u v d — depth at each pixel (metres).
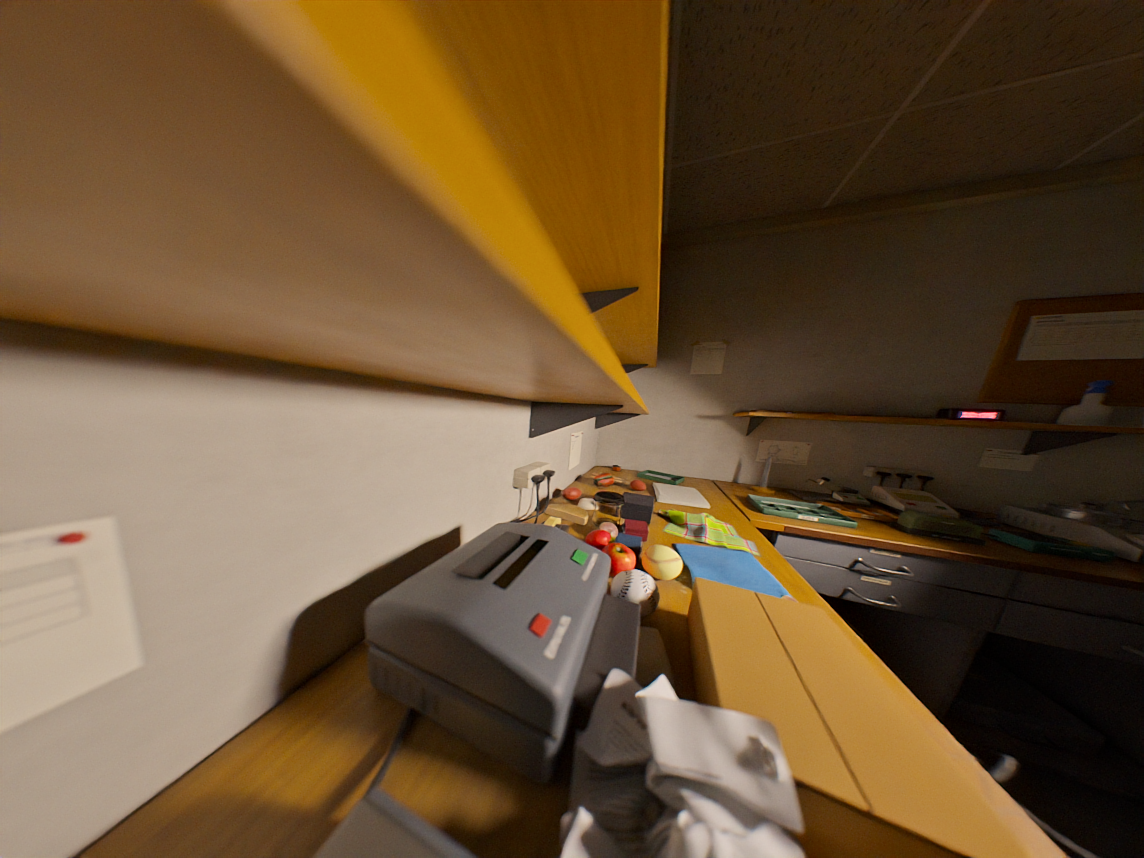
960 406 0.963
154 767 0.176
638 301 0.560
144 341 0.150
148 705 0.169
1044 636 0.618
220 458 0.183
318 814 0.171
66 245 0.053
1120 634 0.577
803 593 0.431
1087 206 0.807
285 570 0.226
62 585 0.137
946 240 0.913
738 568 0.482
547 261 0.067
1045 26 0.525
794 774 0.156
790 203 0.971
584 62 0.187
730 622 0.274
